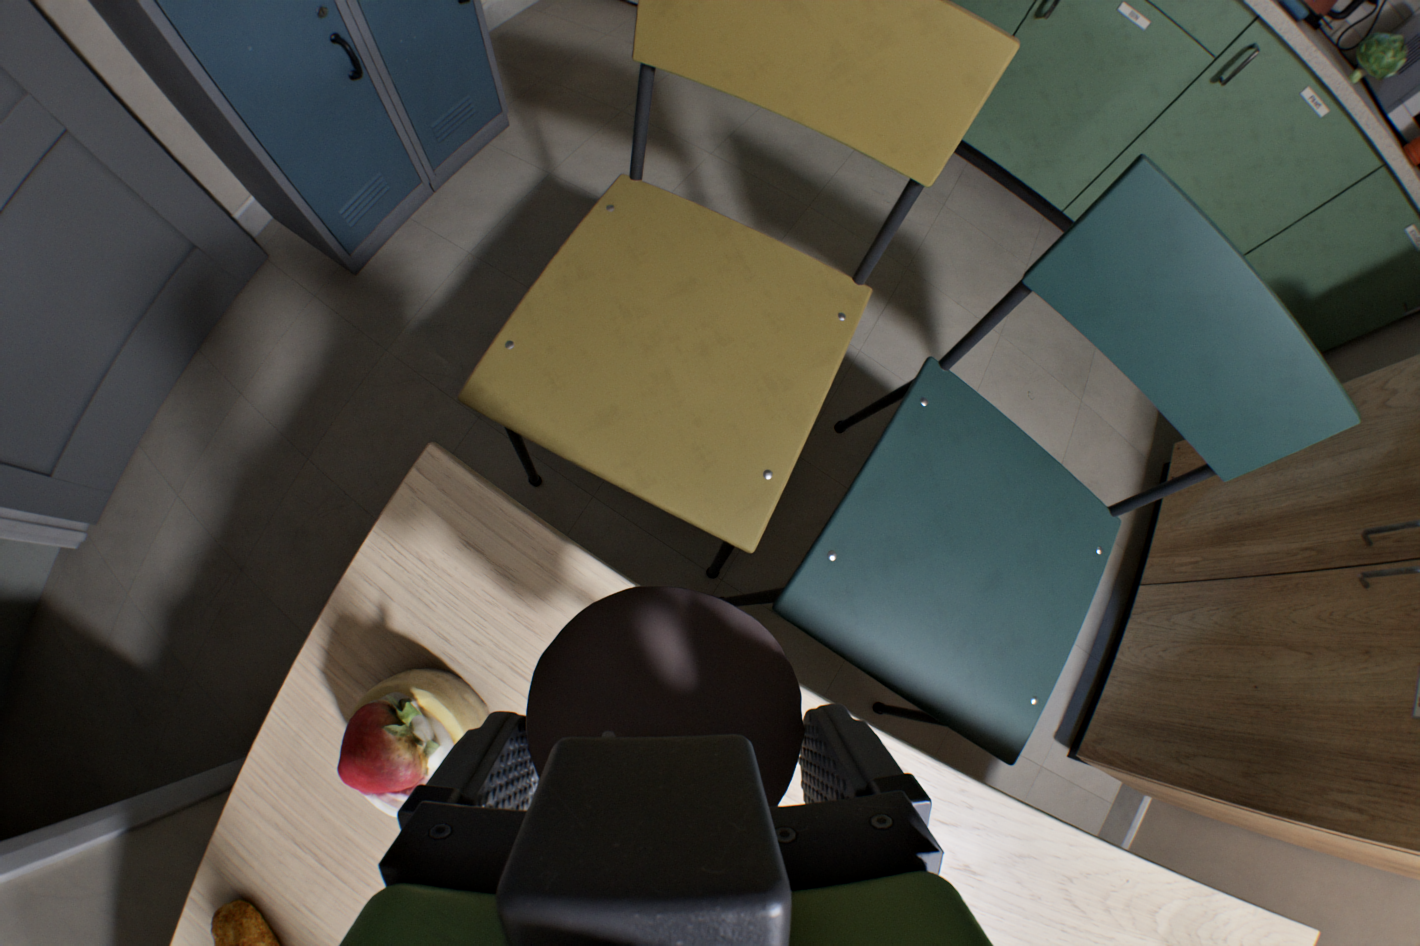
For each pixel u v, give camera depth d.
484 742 0.112
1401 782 0.312
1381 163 0.536
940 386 0.654
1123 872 0.275
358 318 1.018
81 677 0.709
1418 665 0.360
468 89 0.963
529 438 0.569
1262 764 0.535
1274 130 0.681
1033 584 0.615
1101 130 0.985
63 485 0.668
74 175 0.450
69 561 0.759
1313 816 0.408
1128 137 0.952
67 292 0.542
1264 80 0.617
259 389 0.948
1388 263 0.663
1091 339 0.484
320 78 0.630
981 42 0.343
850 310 0.659
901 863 0.069
